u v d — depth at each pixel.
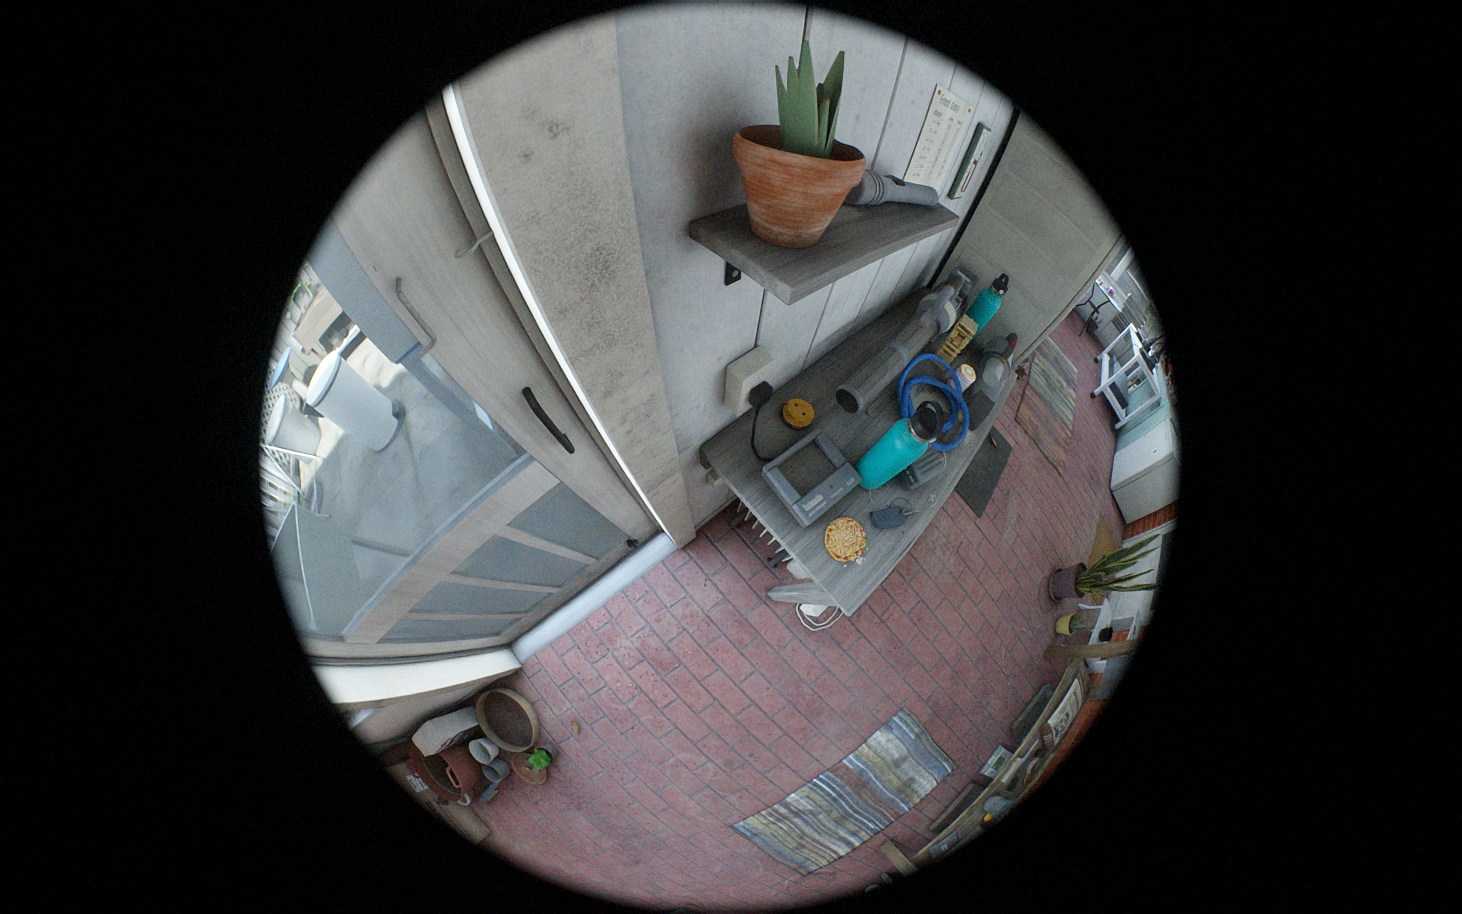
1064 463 1.635
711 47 0.114
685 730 1.119
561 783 0.951
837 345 0.840
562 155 0.128
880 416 0.768
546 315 0.218
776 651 1.268
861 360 0.829
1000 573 1.376
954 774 0.943
